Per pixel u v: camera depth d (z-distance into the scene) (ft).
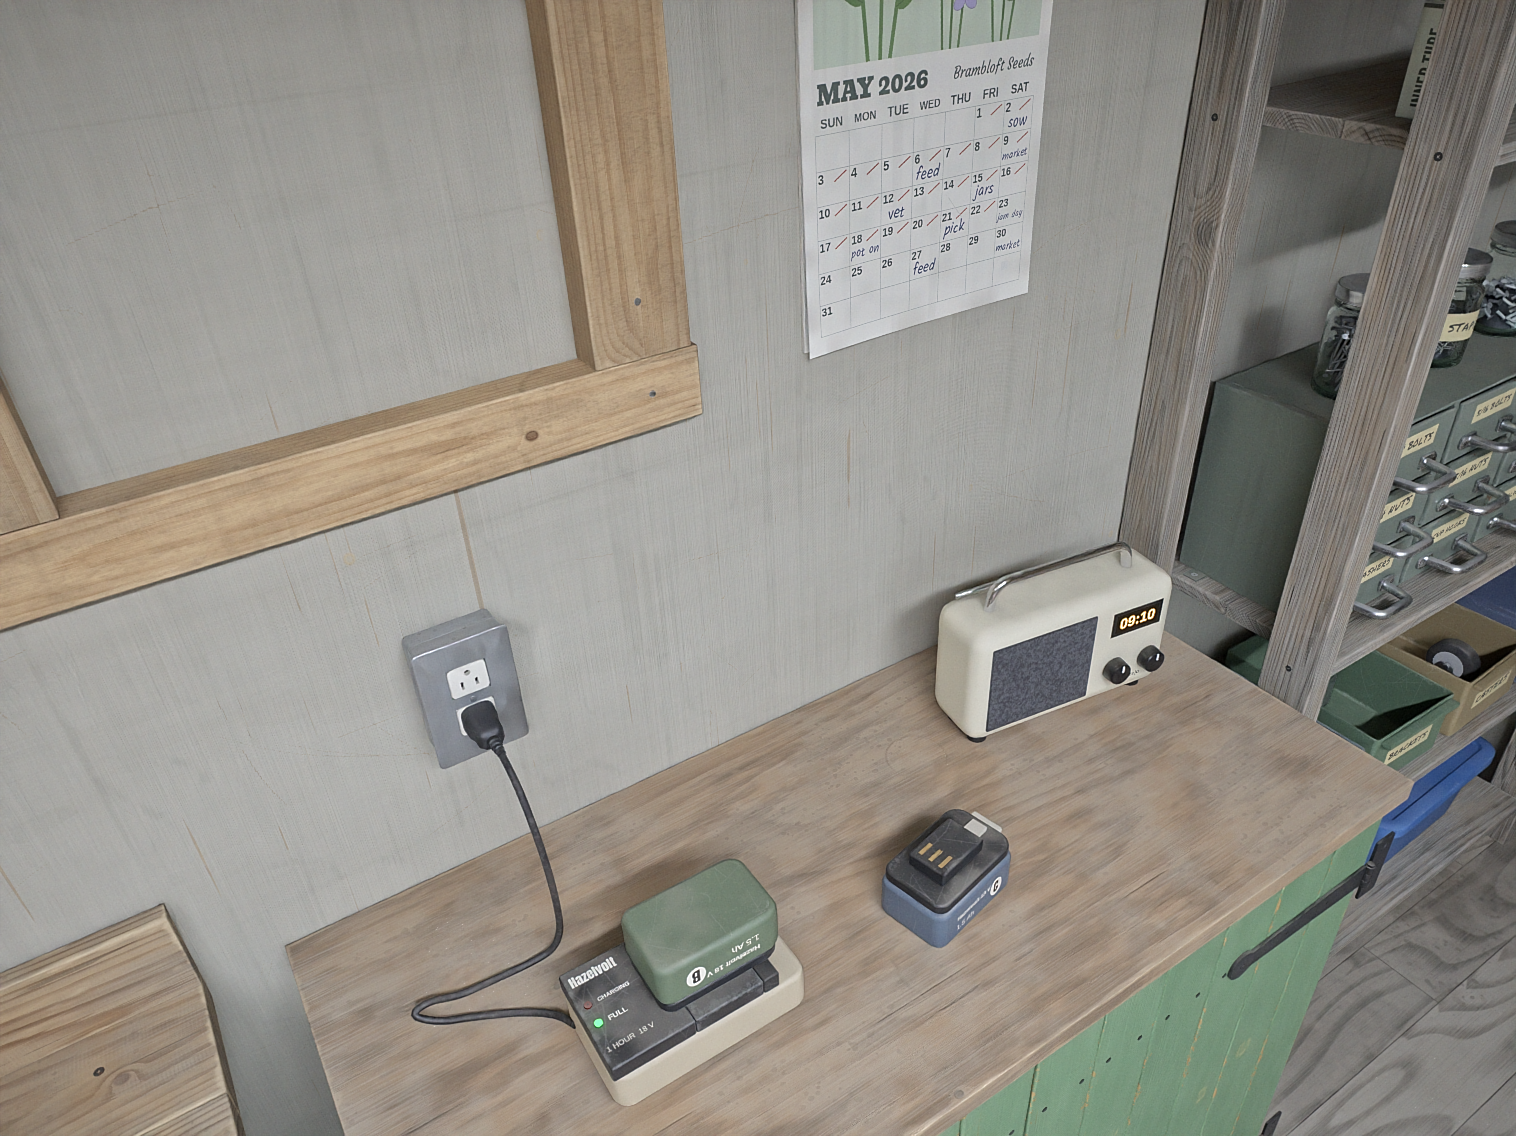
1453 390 4.138
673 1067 2.794
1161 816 3.544
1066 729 3.909
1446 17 2.998
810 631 3.931
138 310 2.304
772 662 3.895
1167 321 4.130
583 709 3.504
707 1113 2.773
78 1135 2.727
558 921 3.129
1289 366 4.386
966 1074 2.831
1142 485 4.511
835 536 3.777
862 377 3.510
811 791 3.706
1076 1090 3.289
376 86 2.358
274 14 2.197
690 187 2.873
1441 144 3.115
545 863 3.000
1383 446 3.564
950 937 3.143
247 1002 3.300
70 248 2.189
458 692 3.028
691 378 3.000
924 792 3.679
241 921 3.154
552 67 2.432
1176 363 4.159
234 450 2.533
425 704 2.990
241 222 2.335
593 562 3.259
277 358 2.502
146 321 2.322
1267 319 4.614
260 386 2.509
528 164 2.613
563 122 2.489
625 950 2.956
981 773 3.743
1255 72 3.540
